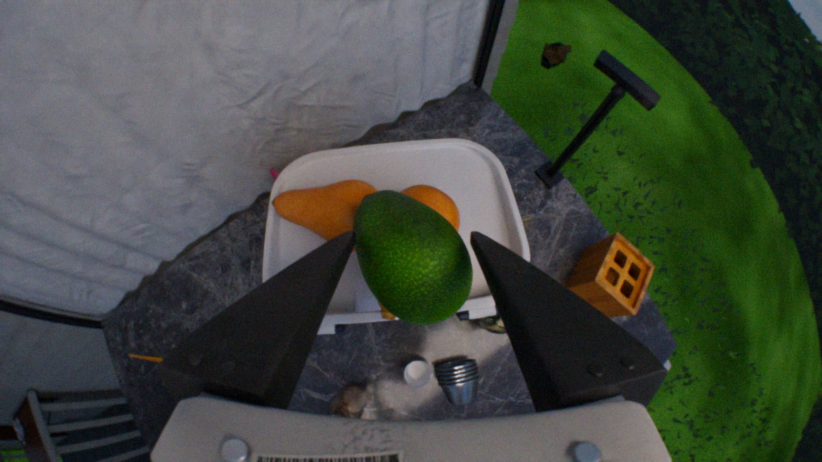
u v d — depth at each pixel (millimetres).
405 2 452
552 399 61
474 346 576
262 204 676
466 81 801
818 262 1178
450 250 167
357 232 190
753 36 1167
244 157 538
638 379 57
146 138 351
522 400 534
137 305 577
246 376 62
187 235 604
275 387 66
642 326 578
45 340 417
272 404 62
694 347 1331
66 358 541
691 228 1633
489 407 531
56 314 375
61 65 161
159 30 245
